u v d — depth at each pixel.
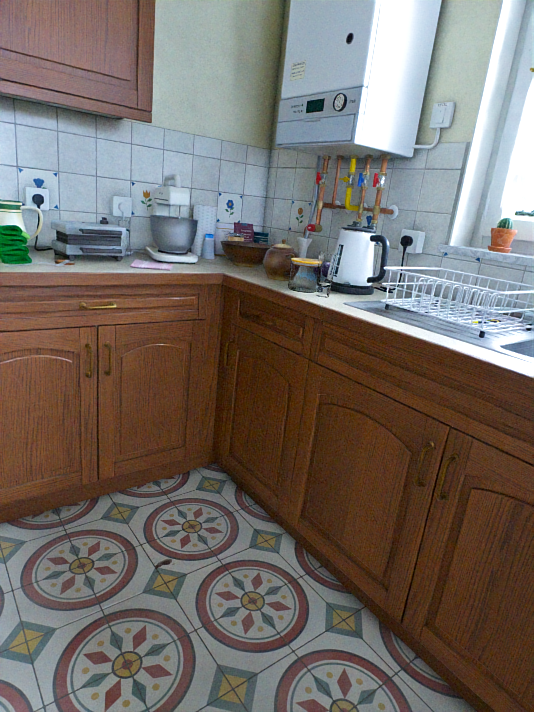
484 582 1.066
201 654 1.264
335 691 1.206
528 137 1.530
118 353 1.661
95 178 1.976
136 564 1.544
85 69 1.548
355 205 2.016
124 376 1.692
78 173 1.932
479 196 1.703
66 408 1.600
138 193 2.101
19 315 1.431
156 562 1.562
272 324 1.569
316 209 2.206
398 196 1.836
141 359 1.712
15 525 1.657
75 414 1.635
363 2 1.476
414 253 1.758
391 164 1.847
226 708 1.136
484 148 1.634
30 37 1.435
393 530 1.269
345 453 1.385
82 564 1.520
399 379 1.203
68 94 1.556
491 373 0.974
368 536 1.343
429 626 1.212
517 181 1.572
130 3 1.566
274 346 1.606
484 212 1.681
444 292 1.717
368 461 1.315
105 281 1.517
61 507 1.775
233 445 1.893
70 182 1.924
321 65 1.643
